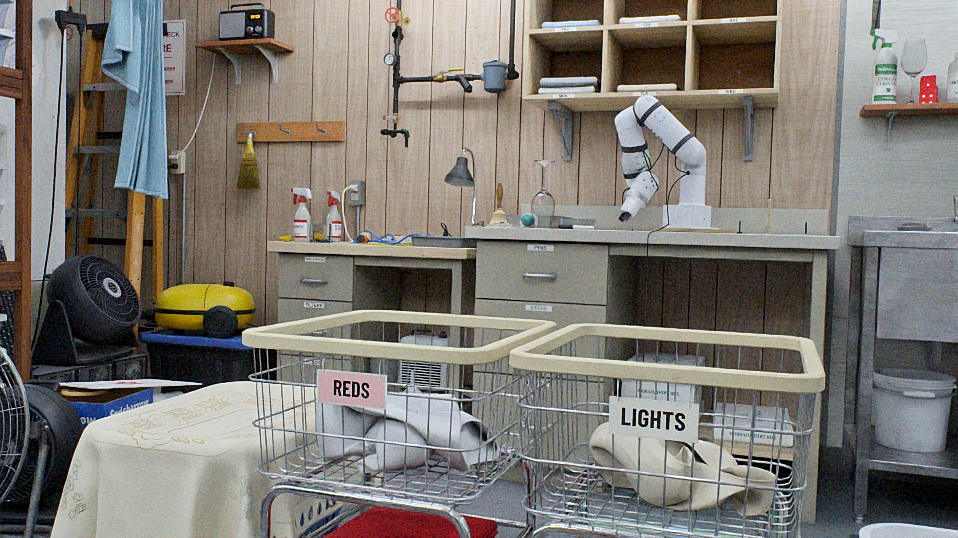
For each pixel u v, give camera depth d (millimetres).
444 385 3402
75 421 2452
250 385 2430
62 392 2767
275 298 3932
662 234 2655
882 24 3044
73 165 4050
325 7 3796
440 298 3654
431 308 3669
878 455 2634
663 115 2649
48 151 3172
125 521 1801
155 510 1789
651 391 2859
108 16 4203
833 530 2524
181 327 3602
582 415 2795
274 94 3899
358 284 3320
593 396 2781
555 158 3464
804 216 3130
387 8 3695
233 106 3975
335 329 3310
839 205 3111
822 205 3130
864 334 2573
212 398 2296
